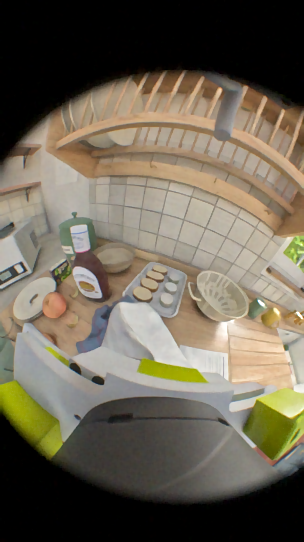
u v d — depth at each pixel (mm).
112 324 154
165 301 344
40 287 193
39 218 310
